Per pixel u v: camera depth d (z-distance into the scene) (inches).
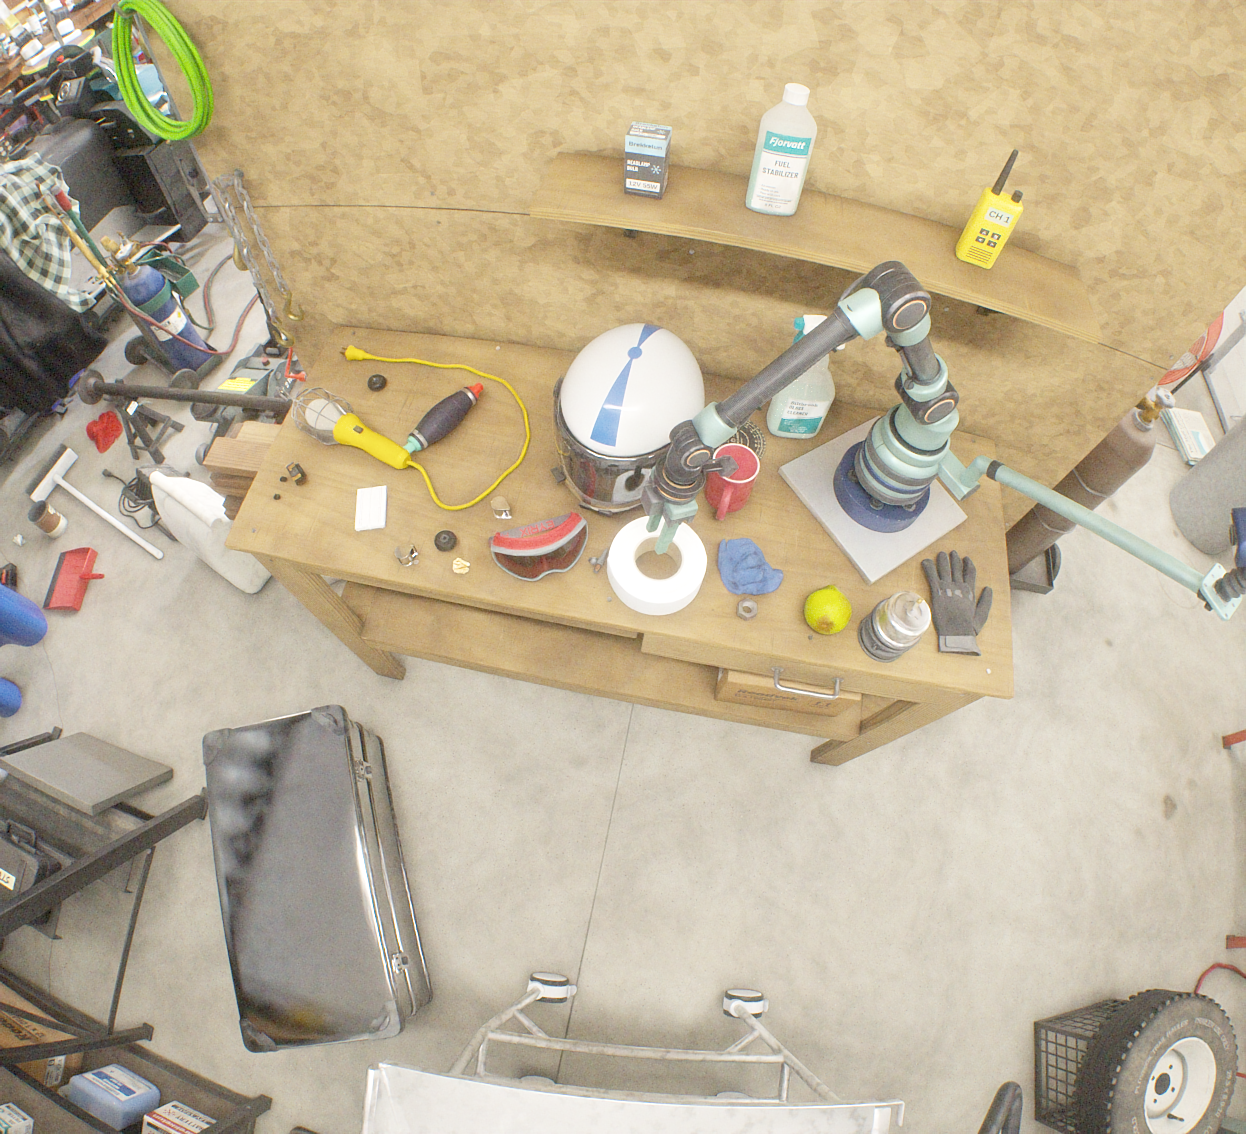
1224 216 24.90
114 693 72.94
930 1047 58.84
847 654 40.52
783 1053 50.87
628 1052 50.62
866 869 67.44
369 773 61.51
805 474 45.15
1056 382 41.03
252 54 28.76
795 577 42.64
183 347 87.56
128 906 62.23
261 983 49.04
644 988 62.20
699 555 40.76
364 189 38.33
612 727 73.79
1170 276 29.96
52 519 79.70
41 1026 48.04
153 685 73.68
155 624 77.09
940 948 63.52
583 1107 29.28
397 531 43.38
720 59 27.26
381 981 50.00
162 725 71.65
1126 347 36.02
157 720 71.86
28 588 78.59
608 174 33.10
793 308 42.01
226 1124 45.77
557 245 41.01
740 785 71.33
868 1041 59.48
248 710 73.04
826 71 26.53
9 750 61.10
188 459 87.95
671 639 41.77
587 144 33.50
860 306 25.19
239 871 53.11
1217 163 22.50
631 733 73.55
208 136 34.35
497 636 61.28
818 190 33.26
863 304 25.13
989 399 44.67
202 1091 50.41
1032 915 64.59
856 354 44.41
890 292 24.45
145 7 23.19
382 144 34.89
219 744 57.83
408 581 41.90
